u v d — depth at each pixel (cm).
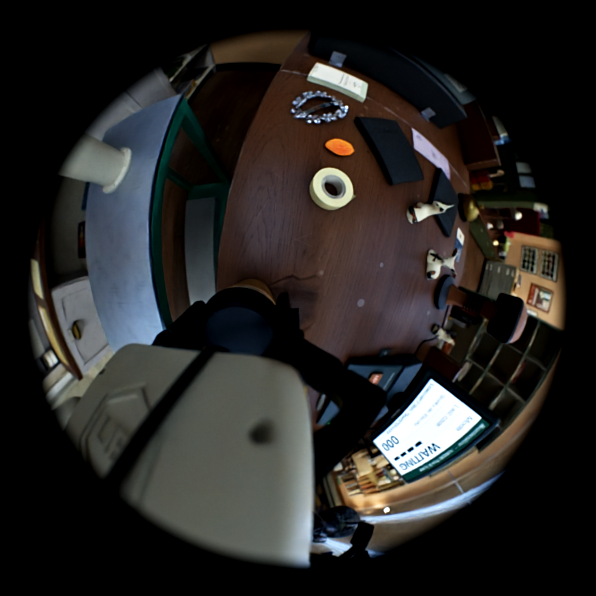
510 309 9.6
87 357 27.0
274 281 19.8
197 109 47.2
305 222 18.0
